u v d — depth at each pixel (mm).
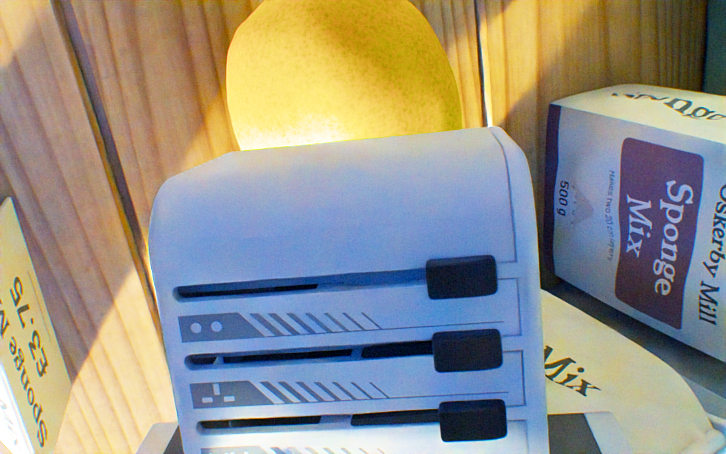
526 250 89
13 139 221
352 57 198
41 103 222
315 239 92
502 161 92
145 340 265
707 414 220
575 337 261
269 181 96
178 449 119
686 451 206
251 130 213
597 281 328
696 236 274
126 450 276
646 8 342
